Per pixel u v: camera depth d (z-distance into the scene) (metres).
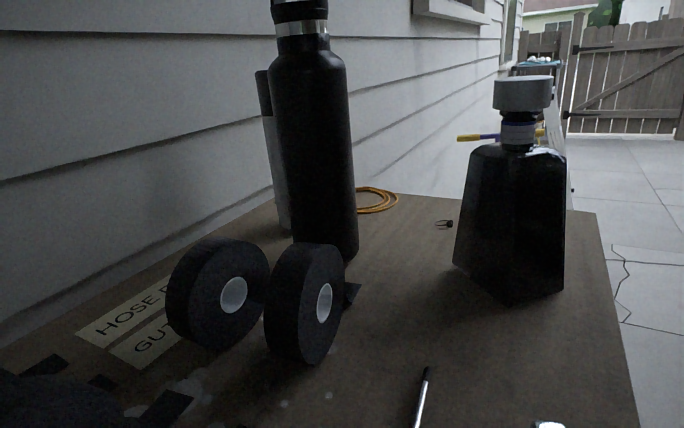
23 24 0.303
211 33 0.469
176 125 0.440
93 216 0.373
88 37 0.355
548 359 0.248
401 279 0.352
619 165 3.259
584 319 0.280
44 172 0.336
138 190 0.413
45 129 0.327
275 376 0.255
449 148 1.747
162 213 0.439
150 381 0.261
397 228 0.456
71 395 0.167
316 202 0.343
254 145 0.570
